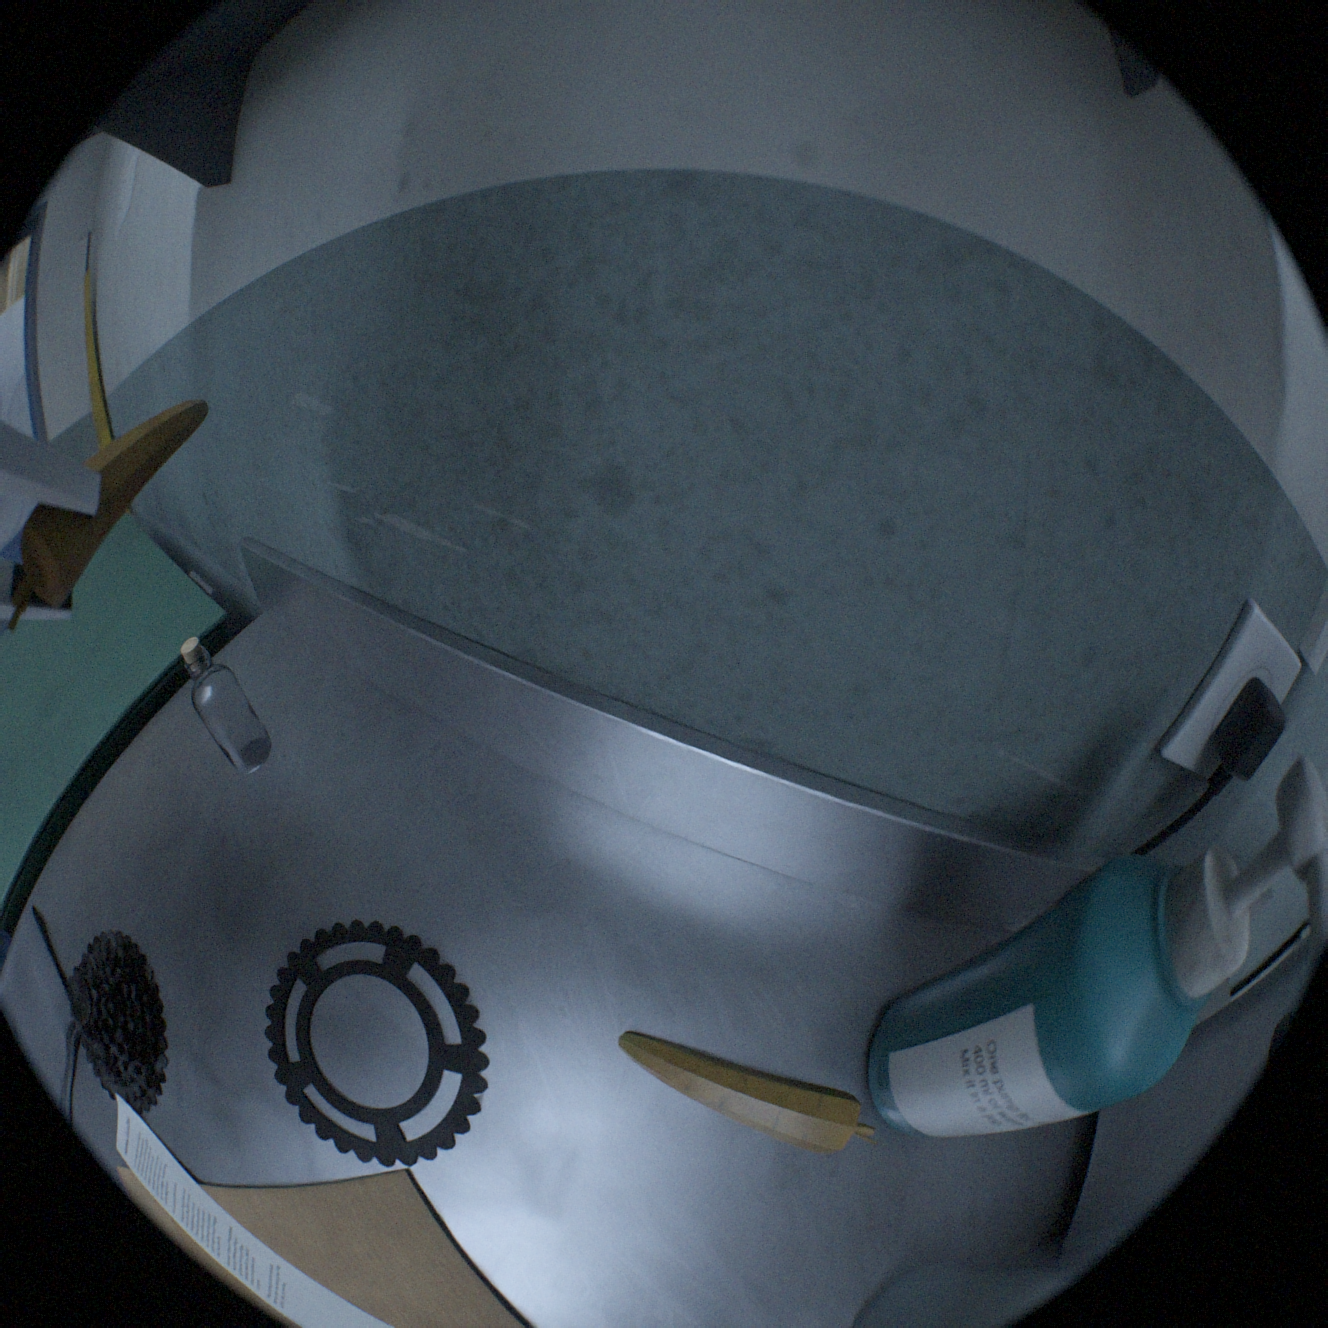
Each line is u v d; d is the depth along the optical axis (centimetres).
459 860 23.3
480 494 19.4
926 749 17.6
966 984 12.3
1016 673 14.0
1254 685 6.4
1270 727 5.1
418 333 15.7
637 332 13.2
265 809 22.6
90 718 20.0
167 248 16.1
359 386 18.4
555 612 21.6
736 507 15.4
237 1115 8.0
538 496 18.3
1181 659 9.7
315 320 16.8
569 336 14.0
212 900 16.8
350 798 24.8
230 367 21.4
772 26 5.3
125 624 29.7
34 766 12.8
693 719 22.0
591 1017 18.0
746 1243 8.8
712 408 13.8
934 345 10.0
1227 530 6.4
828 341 11.2
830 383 11.9
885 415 11.8
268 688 30.0
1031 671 13.7
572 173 10.4
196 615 32.5
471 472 18.9
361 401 18.9
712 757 20.9
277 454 24.1
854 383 11.6
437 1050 15.2
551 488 17.8
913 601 14.6
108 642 27.1
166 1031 9.0
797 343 11.6
